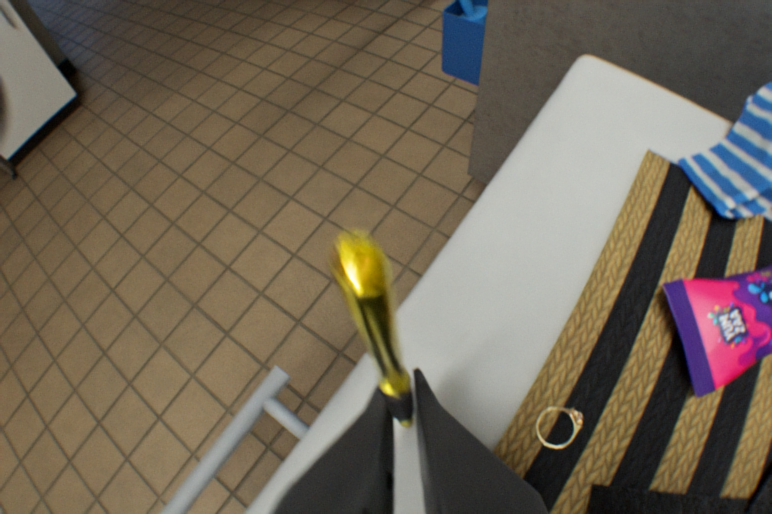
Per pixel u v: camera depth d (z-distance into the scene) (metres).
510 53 0.745
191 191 1.382
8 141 1.439
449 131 1.419
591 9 0.576
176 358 1.105
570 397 0.190
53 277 1.265
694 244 0.223
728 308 0.173
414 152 1.383
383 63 1.626
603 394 0.189
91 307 1.198
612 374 0.193
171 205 1.362
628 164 0.258
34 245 1.342
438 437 0.102
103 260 1.279
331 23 1.807
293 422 0.222
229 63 1.726
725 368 0.170
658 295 0.210
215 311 1.163
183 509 0.202
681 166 0.248
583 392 0.191
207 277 1.217
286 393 1.043
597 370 0.195
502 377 0.202
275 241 1.261
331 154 1.406
